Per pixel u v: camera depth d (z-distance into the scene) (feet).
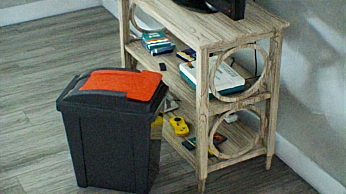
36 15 15.291
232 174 10.406
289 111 10.258
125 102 9.164
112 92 9.194
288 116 10.315
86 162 9.938
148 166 9.656
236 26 9.155
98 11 15.655
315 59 9.380
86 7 15.803
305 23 9.377
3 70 13.283
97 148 9.742
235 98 9.522
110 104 9.238
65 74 13.127
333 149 9.528
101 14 15.511
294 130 10.266
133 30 14.672
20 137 11.304
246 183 10.216
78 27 14.930
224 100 9.439
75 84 9.778
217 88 9.597
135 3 10.350
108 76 9.634
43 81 12.901
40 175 10.421
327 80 9.261
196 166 9.823
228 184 10.198
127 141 9.534
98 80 9.567
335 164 9.573
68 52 13.914
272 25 9.173
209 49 8.912
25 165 10.642
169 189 10.108
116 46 14.129
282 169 10.504
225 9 9.038
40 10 15.284
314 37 9.279
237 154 10.035
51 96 12.426
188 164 10.632
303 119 9.988
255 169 10.509
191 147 10.229
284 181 10.250
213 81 9.191
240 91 9.830
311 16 9.223
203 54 8.858
